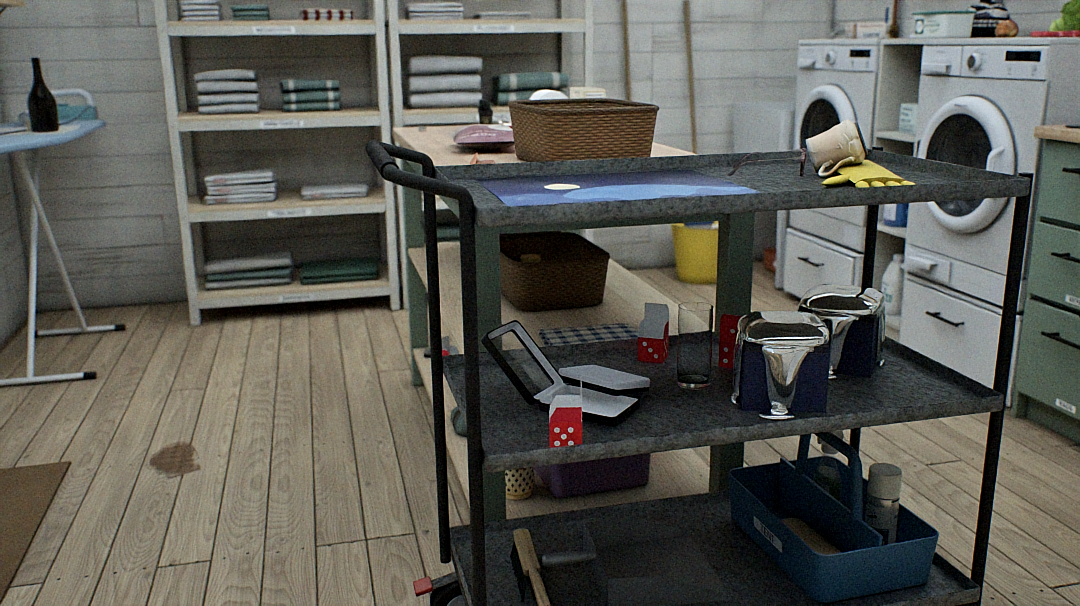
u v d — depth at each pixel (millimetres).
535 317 2387
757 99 4954
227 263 4151
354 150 4510
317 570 2181
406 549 2264
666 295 4492
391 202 4164
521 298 2423
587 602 1711
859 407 1623
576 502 2188
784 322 1609
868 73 3687
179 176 3921
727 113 4932
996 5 3458
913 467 2664
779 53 4920
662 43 4752
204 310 4330
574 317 2383
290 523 2393
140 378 3454
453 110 4134
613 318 2371
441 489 1867
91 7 4086
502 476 2026
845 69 3834
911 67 3652
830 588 1683
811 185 1625
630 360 1875
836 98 3843
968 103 3049
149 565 2207
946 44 3197
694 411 1613
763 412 1584
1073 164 2670
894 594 1724
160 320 4181
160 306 4406
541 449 1411
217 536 2333
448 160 2278
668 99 4833
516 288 2428
